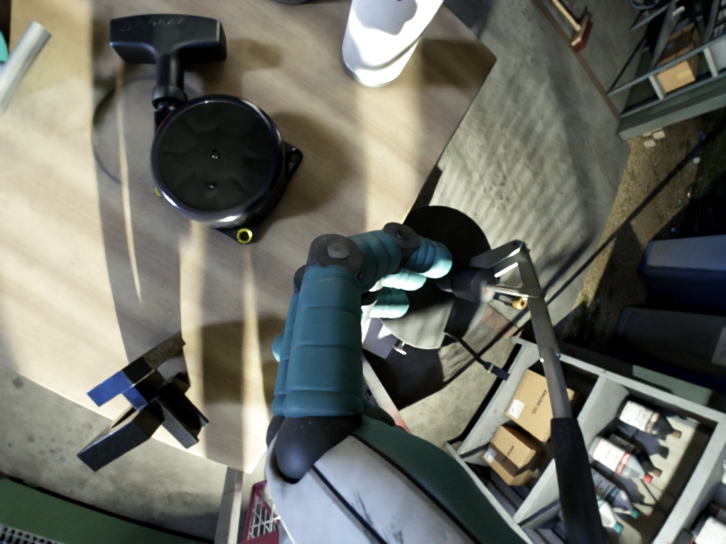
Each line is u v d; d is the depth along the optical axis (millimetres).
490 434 1326
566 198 1464
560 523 944
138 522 975
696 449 704
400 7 103
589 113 1468
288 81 156
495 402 1296
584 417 860
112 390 97
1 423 767
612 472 898
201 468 1040
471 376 1390
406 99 179
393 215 187
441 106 188
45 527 721
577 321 1612
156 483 985
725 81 995
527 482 1153
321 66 160
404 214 190
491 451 1294
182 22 110
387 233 77
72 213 129
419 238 83
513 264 349
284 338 67
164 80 113
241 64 146
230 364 168
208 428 168
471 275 371
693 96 1135
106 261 138
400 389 1267
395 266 76
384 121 177
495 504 951
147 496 977
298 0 146
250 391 174
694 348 1277
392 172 183
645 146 1653
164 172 116
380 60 142
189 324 158
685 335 1350
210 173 123
